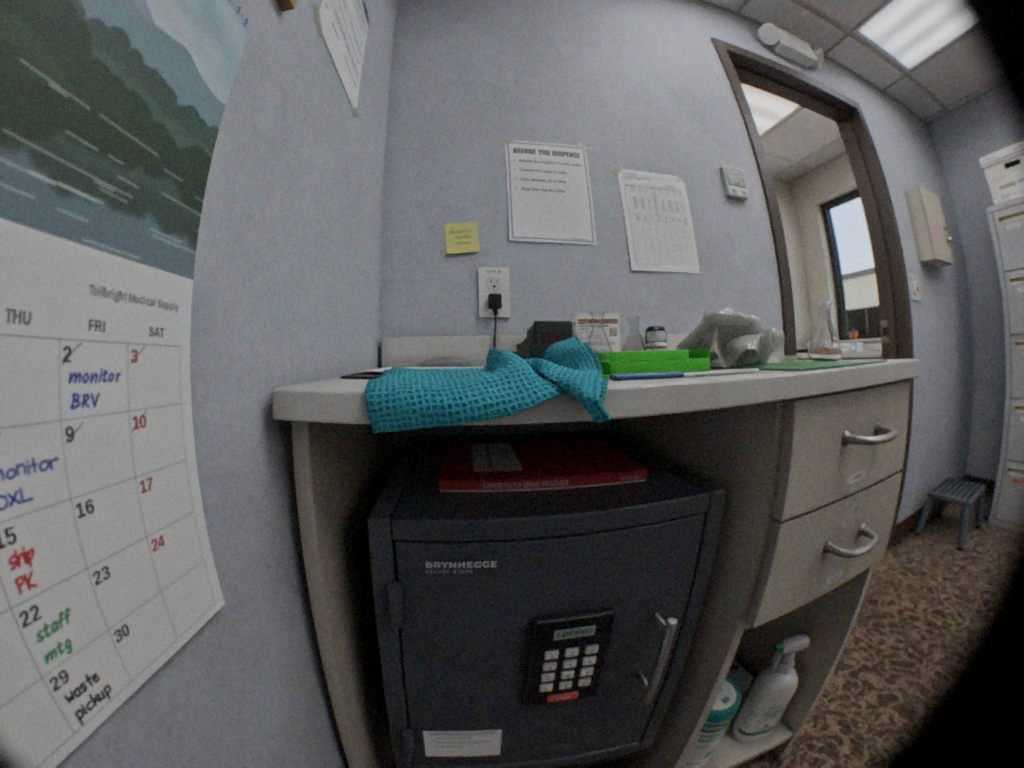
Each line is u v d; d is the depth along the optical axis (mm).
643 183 794
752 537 300
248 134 238
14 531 62
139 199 136
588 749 299
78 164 95
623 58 821
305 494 303
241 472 239
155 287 155
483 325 784
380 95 723
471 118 815
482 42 831
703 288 776
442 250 796
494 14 839
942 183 768
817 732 245
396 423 271
